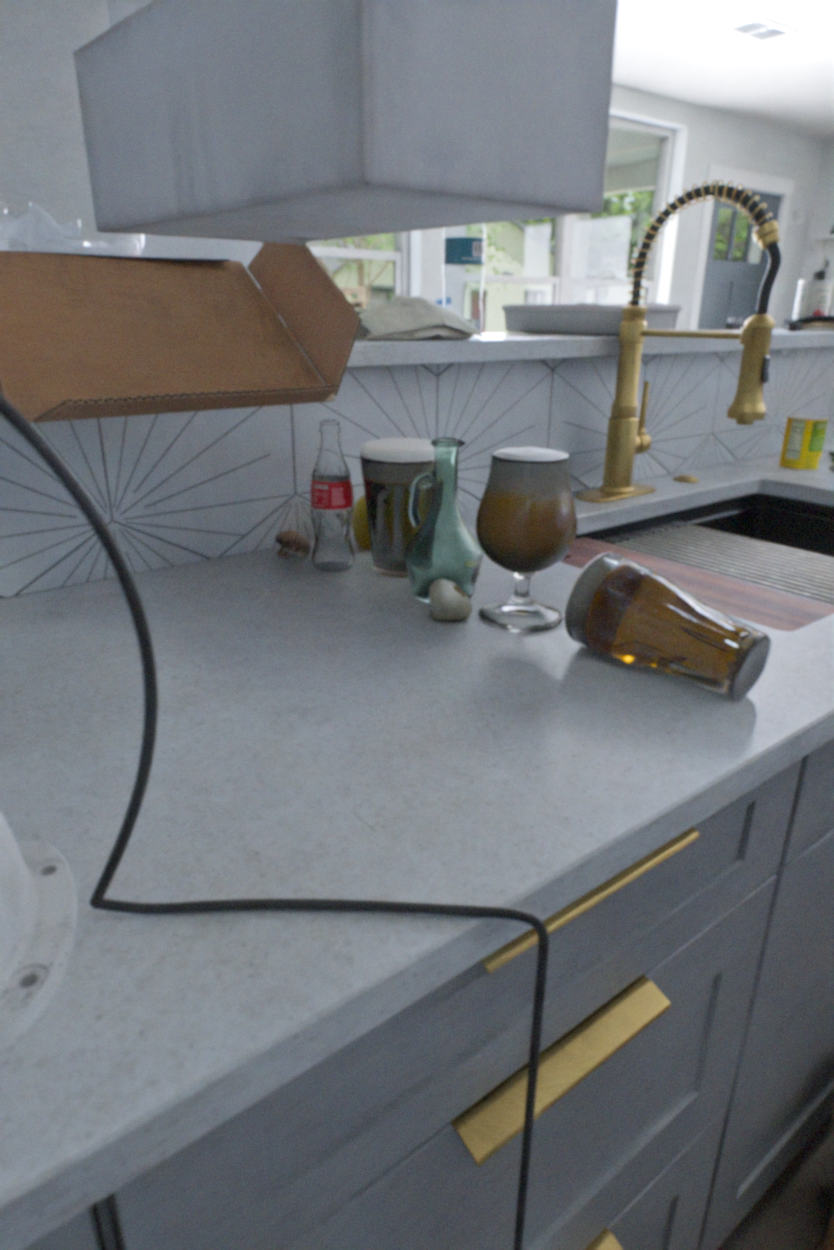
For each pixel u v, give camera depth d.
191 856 0.458
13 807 0.502
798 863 0.766
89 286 0.761
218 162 0.377
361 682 0.673
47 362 0.680
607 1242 0.727
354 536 1.041
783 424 1.763
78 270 0.768
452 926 0.407
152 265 0.817
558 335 1.341
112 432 0.880
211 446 0.956
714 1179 0.908
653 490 1.383
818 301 1.926
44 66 1.813
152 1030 0.348
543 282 4.908
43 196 1.886
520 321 1.473
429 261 4.235
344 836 0.476
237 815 0.495
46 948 0.379
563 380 1.294
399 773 0.542
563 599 0.871
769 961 0.798
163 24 0.385
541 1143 0.613
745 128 5.502
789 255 6.279
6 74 1.775
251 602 0.855
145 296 0.784
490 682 0.675
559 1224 0.670
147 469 0.916
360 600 0.863
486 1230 0.599
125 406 0.644
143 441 0.904
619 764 0.554
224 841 0.471
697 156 5.285
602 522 1.265
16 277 0.729
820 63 4.262
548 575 0.950
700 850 0.635
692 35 3.845
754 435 1.702
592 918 0.558
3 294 0.709
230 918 0.412
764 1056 0.881
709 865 0.654
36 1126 0.306
